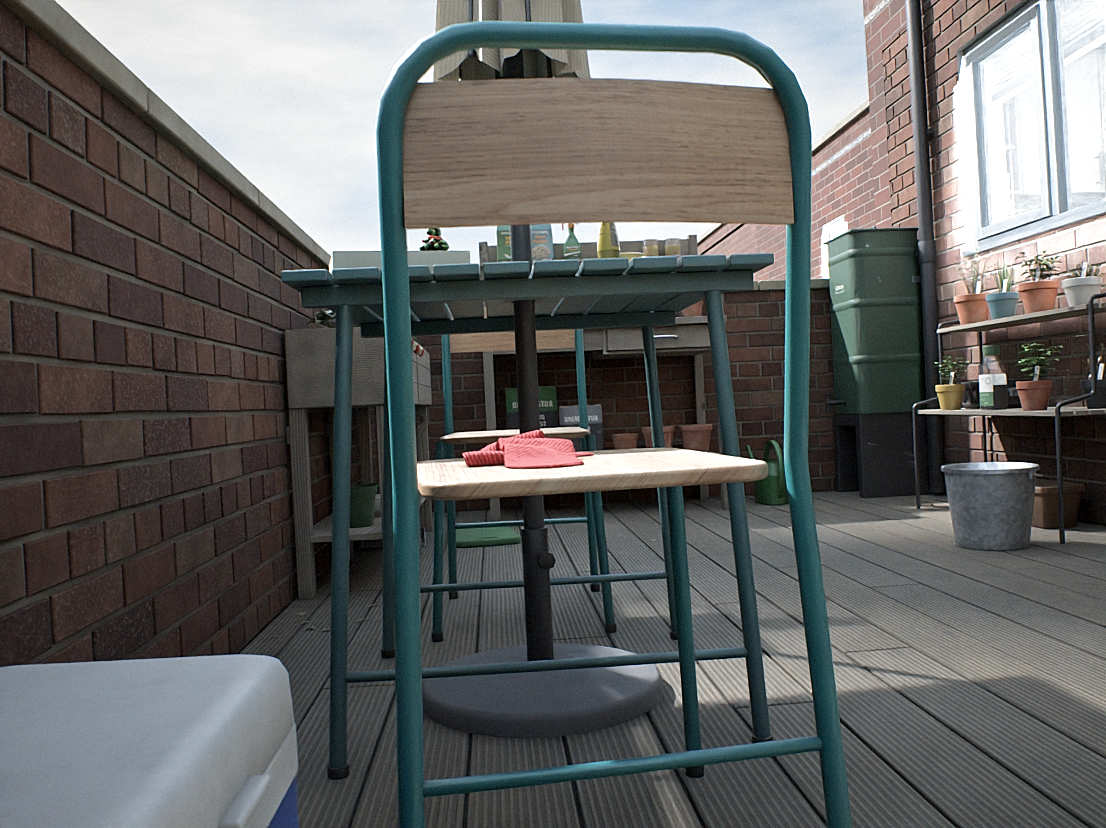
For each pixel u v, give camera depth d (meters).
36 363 1.166
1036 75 3.396
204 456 1.825
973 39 3.821
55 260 1.220
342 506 1.291
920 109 4.198
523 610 2.297
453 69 1.548
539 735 1.410
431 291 1.307
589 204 0.753
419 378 3.315
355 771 1.304
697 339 4.102
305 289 1.296
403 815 0.743
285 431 2.548
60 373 1.221
